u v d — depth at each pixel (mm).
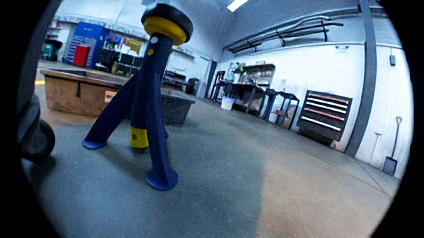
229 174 237
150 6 123
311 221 114
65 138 116
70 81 169
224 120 938
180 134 379
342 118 1166
